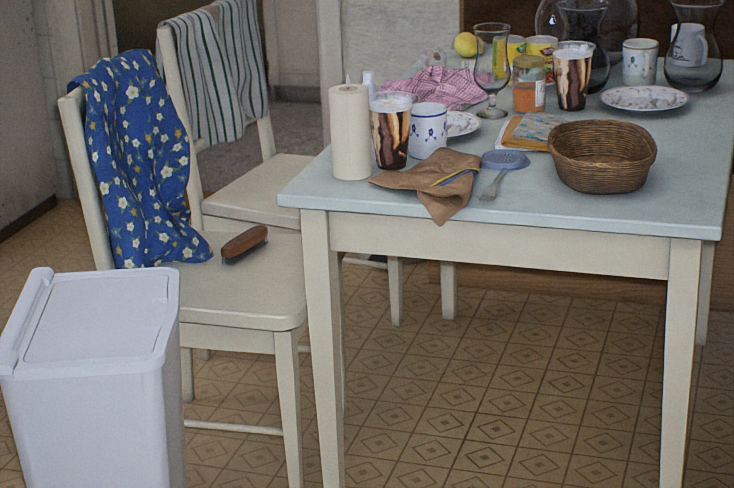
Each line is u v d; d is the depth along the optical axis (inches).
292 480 104.17
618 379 122.33
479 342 130.77
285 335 98.46
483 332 132.85
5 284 149.74
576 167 85.85
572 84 104.25
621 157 93.41
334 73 155.97
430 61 118.63
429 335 132.73
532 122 98.64
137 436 85.06
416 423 116.30
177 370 91.62
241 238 108.35
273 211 118.40
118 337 86.10
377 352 129.66
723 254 132.32
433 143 94.94
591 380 122.38
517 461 109.68
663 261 85.08
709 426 113.67
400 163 93.56
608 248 85.95
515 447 111.78
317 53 210.47
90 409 83.87
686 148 95.54
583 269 87.13
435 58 118.64
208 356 129.78
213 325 99.83
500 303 139.21
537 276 140.00
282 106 214.47
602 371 123.95
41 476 86.03
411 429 115.35
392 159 93.17
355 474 108.86
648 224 82.34
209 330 100.46
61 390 83.08
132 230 99.46
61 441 84.86
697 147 95.65
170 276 95.28
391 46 152.89
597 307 137.26
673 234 82.04
